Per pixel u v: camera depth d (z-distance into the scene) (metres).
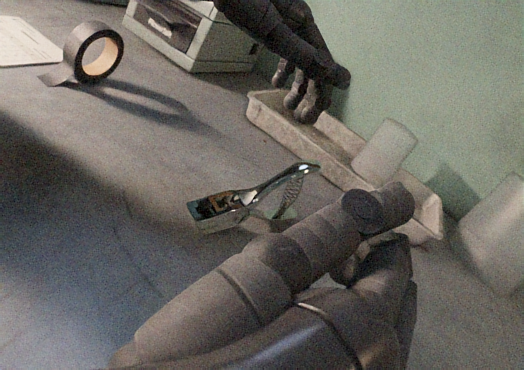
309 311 0.080
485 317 0.429
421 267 0.454
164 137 0.400
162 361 0.067
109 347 0.187
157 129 0.407
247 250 0.098
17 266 0.195
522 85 0.587
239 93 0.649
